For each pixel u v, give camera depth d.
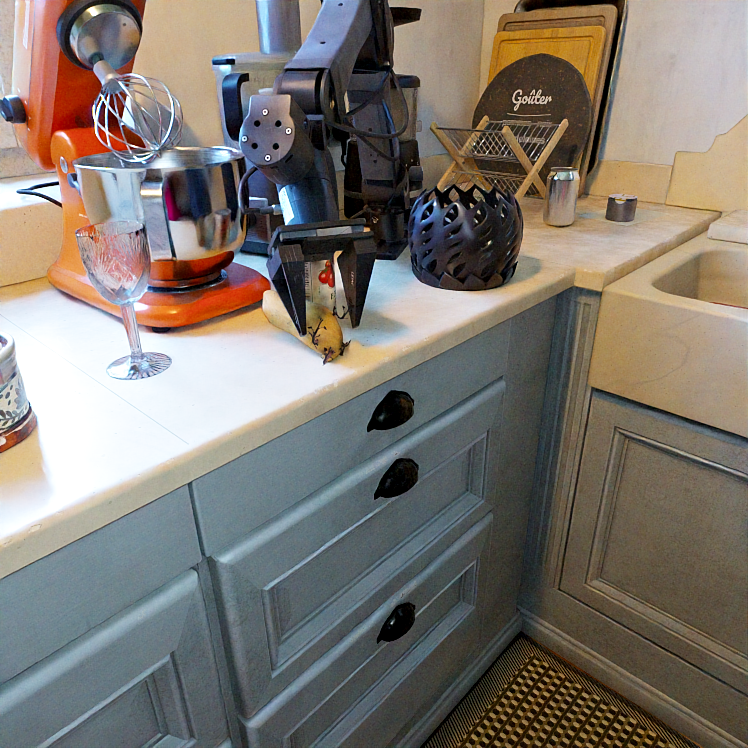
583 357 1.092
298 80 0.673
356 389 0.688
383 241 1.149
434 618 1.095
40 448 0.547
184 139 1.137
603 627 1.281
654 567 1.156
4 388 0.534
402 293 0.913
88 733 0.590
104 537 0.527
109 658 0.558
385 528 0.878
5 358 0.530
